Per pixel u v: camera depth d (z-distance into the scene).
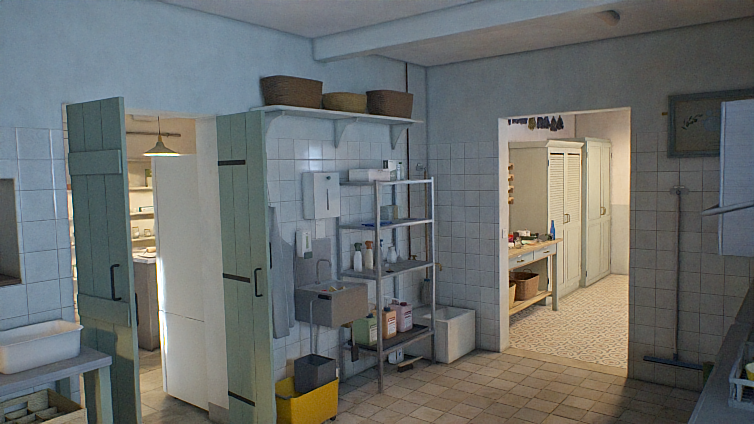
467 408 3.935
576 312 6.447
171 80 3.233
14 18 2.585
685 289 4.129
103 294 2.714
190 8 3.303
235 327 3.509
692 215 4.065
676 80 4.065
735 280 3.928
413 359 4.783
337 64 4.366
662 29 4.079
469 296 5.264
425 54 4.784
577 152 7.458
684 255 4.116
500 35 4.157
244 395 3.496
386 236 4.941
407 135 5.130
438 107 5.321
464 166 5.195
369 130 4.708
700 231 4.041
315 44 4.126
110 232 2.638
